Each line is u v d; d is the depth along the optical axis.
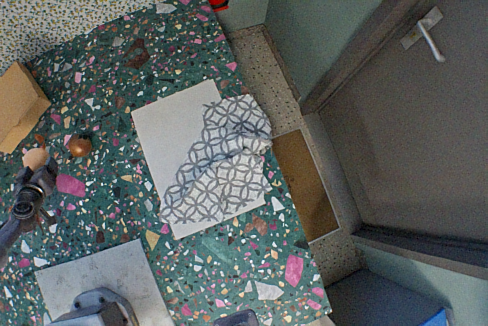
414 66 0.729
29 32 0.695
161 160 0.778
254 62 1.672
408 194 0.995
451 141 0.682
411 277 0.963
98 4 0.749
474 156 0.603
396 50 0.779
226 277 0.732
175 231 0.747
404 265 1.002
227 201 0.763
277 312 0.719
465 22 0.476
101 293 0.649
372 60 0.929
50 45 0.809
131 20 0.856
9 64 0.769
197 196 0.750
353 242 1.512
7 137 0.692
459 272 0.647
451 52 0.563
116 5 0.793
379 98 0.983
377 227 1.350
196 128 0.798
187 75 0.826
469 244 0.677
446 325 0.705
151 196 0.760
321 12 0.966
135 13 0.861
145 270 0.710
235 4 1.341
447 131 0.687
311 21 1.073
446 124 0.682
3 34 0.631
